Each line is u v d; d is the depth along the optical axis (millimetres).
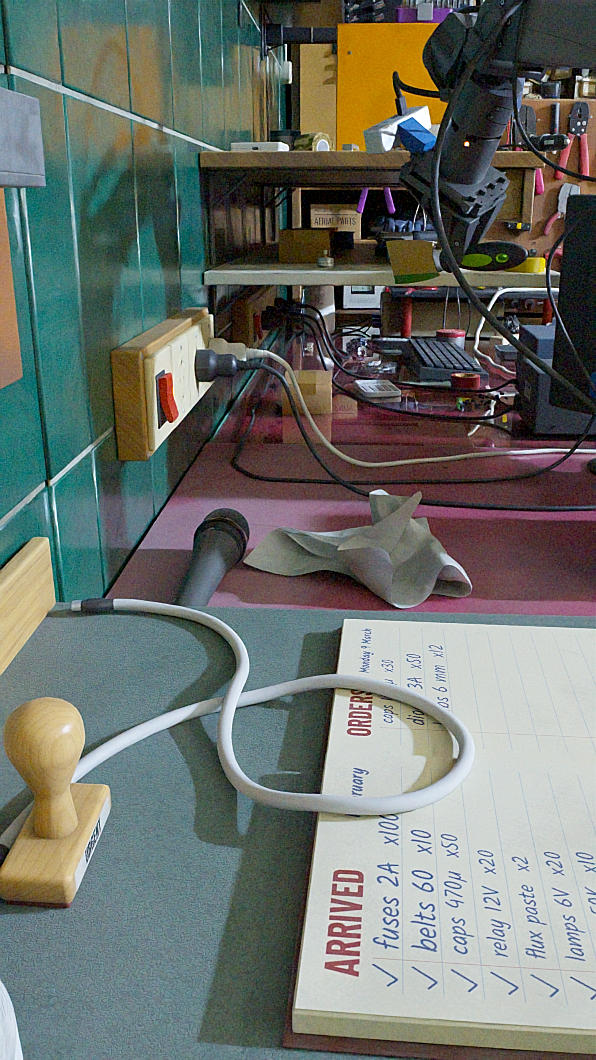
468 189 917
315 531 914
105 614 591
